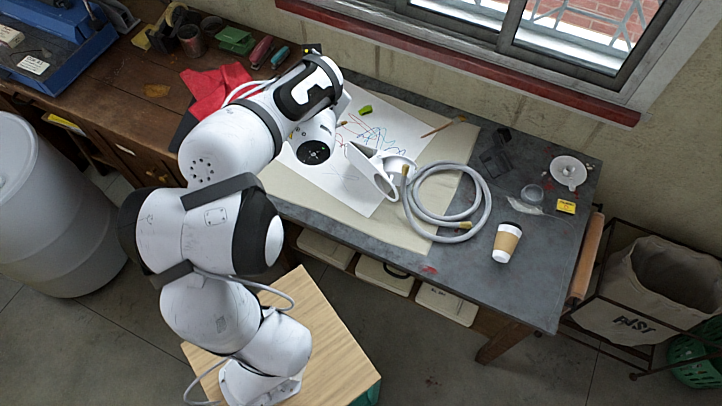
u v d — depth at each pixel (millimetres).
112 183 2266
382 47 1442
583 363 1841
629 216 1568
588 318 1681
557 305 1190
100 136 1622
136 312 1950
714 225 1420
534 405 1766
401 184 1279
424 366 1839
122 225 565
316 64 830
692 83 1077
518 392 1790
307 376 1131
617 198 1522
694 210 1407
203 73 1532
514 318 1187
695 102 1113
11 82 1527
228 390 1107
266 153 662
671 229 1525
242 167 601
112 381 1815
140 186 1955
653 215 1510
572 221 1308
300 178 1382
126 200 577
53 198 1552
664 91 1127
